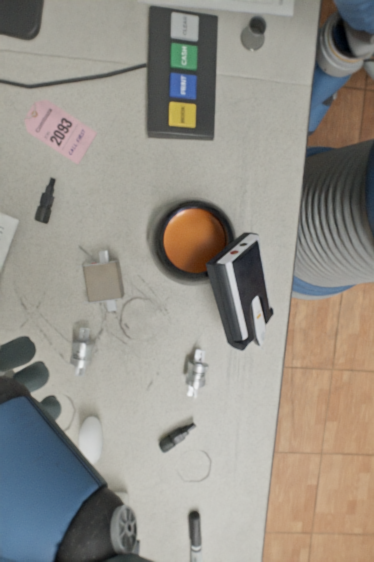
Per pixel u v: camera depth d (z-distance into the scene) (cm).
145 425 47.2
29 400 15.6
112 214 44.1
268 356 47.4
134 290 45.2
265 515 49.9
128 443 47.3
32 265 44.0
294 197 45.5
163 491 48.3
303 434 146.0
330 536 151.9
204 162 44.2
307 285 115.0
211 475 48.6
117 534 12.2
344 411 146.3
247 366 47.3
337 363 143.9
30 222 43.5
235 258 35.9
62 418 46.3
